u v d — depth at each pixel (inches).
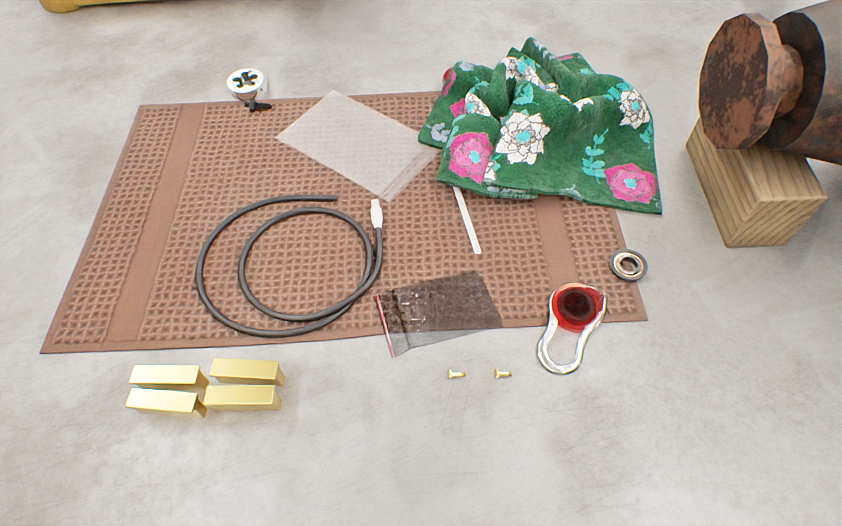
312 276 21.25
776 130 18.87
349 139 25.28
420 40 29.38
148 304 20.71
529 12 30.56
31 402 18.80
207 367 19.37
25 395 18.94
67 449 17.90
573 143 23.82
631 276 20.66
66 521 16.72
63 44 29.82
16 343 20.03
